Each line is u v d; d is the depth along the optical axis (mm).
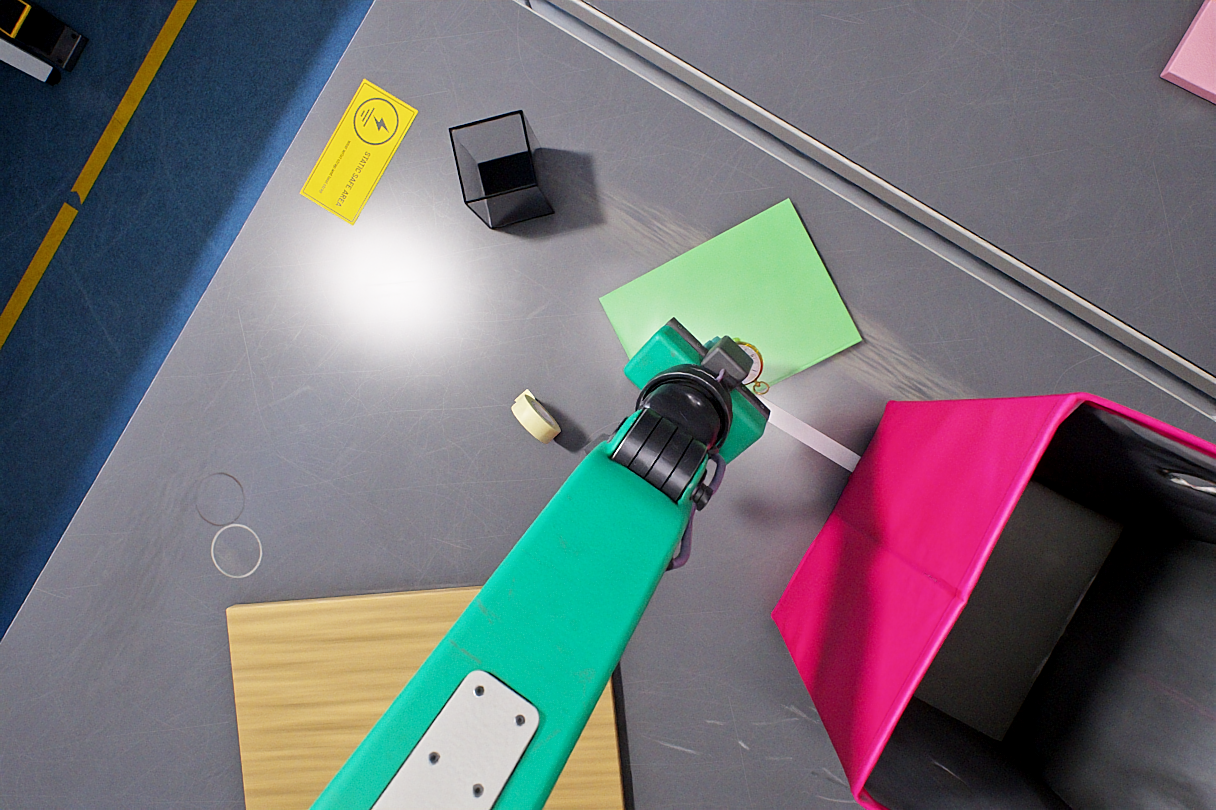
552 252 614
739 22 596
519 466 619
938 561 356
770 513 599
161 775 656
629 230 607
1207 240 562
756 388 589
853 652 398
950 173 581
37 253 1588
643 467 305
